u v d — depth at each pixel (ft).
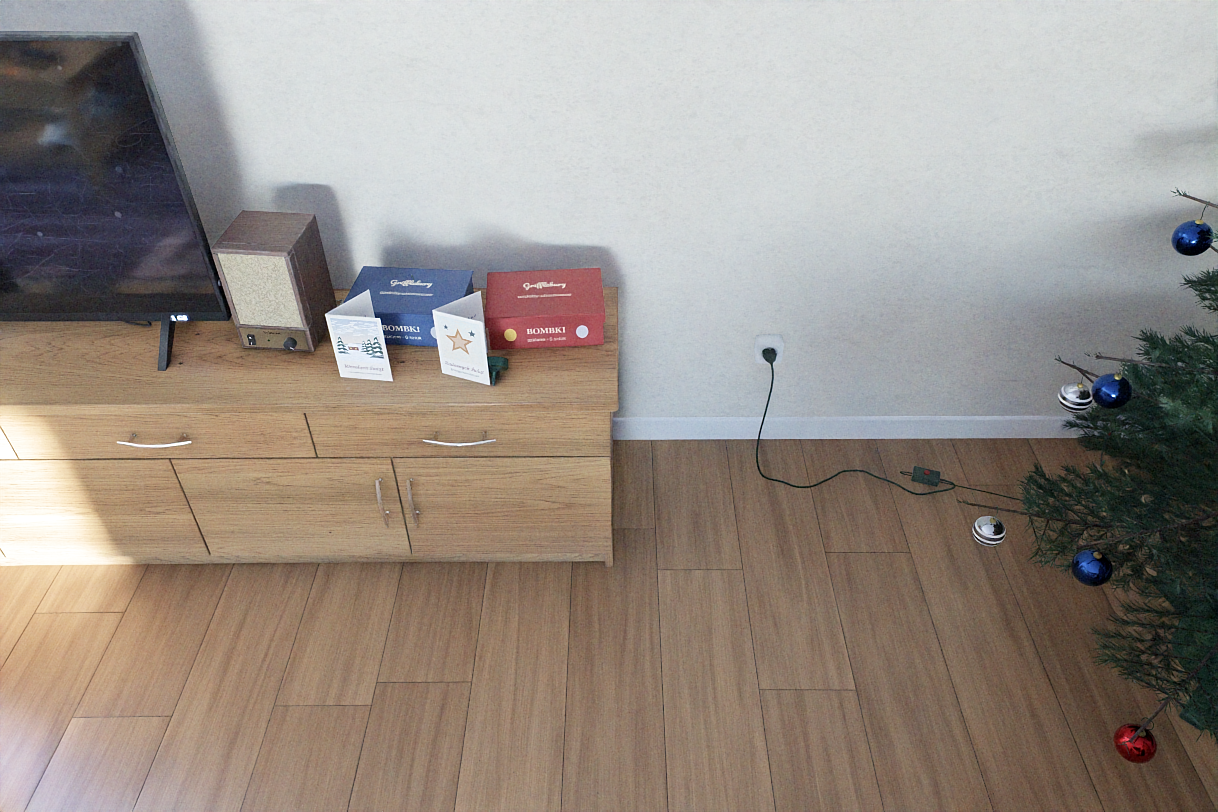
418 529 6.681
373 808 5.667
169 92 6.226
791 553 7.120
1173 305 7.218
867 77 6.111
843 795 5.684
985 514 7.399
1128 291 7.140
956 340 7.442
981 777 5.765
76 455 6.245
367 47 6.018
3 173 5.597
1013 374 7.654
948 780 5.751
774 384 7.743
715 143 6.405
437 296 6.295
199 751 5.972
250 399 5.924
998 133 6.349
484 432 6.068
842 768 5.813
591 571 7.014
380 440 6.137
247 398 5.932
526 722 6.077
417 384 6.015
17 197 5.695
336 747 5.970
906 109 6.246
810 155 6.455
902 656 6.418
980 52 6.008
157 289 6.100
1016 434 8.036
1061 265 6.999
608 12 5.864
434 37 5.973
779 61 6.048
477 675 6.348
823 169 6.520
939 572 6.965
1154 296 7.168
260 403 5.894
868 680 6.279
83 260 5.968
